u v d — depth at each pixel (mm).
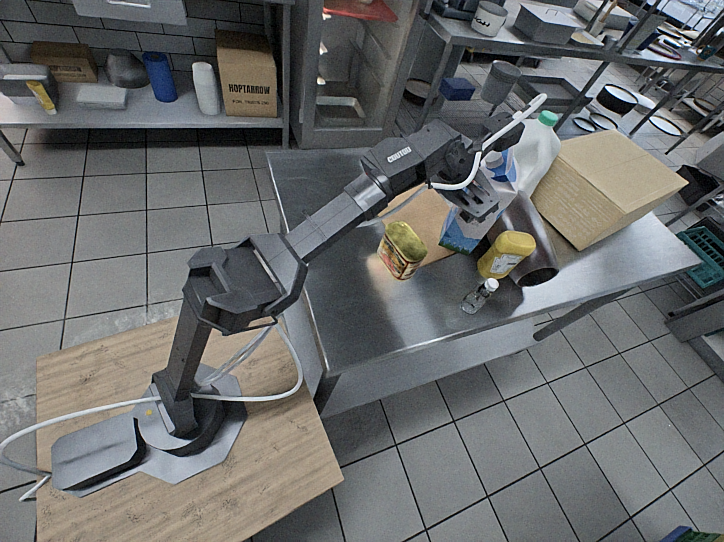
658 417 1667
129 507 533
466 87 2603
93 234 1560
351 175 832
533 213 704
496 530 1230
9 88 1522
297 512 1131
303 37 1541
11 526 967
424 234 762
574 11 2567
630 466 1487
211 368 672
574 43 1979
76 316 1337
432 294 672
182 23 1413
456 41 1662
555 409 1567
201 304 331
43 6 1662
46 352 1240
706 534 1190
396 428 1359
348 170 841
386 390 1220
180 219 1718
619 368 1791
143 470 557
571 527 1293
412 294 661
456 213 598
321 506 1155
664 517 1391
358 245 704
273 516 566
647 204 804
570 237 864
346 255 681
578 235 845
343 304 613
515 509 1285
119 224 1622
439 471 1302
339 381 1201
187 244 1642
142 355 666
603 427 1568
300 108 1828
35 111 1593
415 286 674
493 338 1458
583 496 1368
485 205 465
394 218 770
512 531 1240
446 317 647
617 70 5091
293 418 661
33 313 1307
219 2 1880
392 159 388
